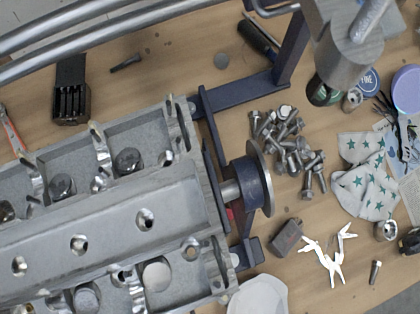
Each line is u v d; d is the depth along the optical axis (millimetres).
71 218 491
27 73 421
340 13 307
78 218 497
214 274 454
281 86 775
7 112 753
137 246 496
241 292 669
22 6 615
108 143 495
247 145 548
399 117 766
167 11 434
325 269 721
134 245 497
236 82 773
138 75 780
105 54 786
